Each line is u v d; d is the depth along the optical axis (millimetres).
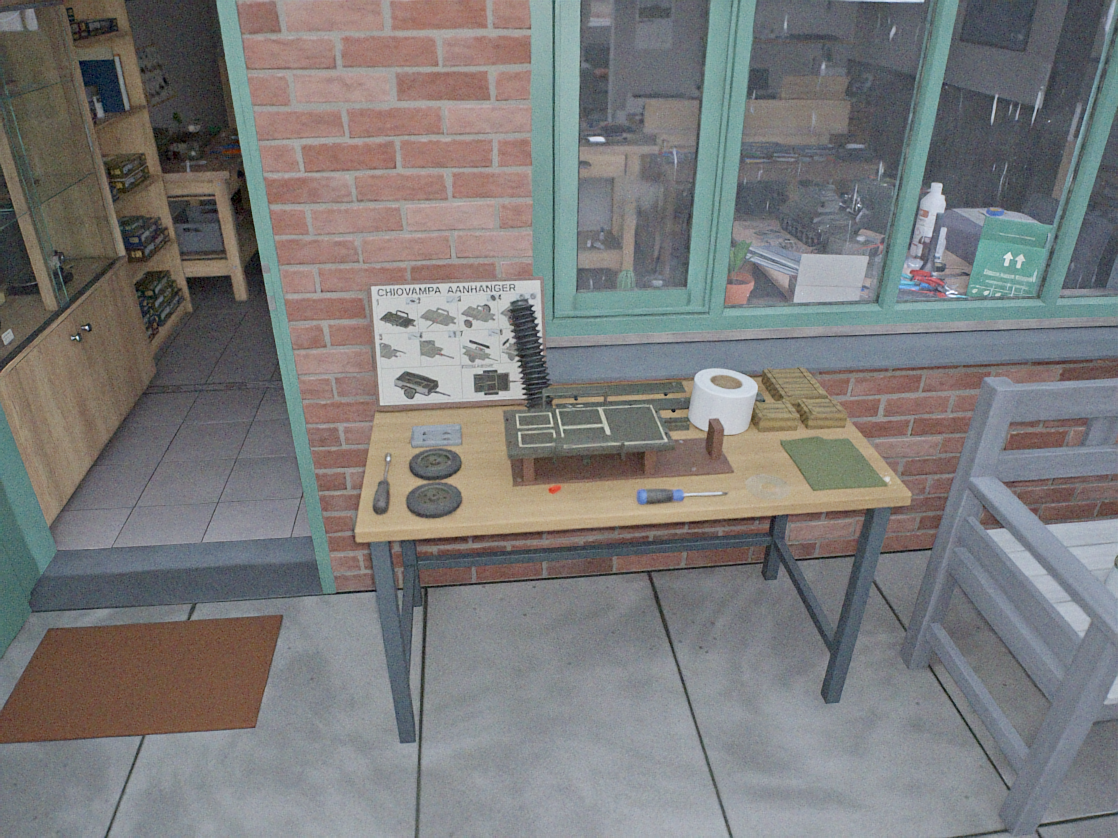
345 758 1969
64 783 1886
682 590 2512
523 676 2206
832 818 1832
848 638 2001
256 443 3254
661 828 1813
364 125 1820
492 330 2044
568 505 1710
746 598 2481
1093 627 1511
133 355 3424
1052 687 1651
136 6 4581
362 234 1948
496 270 2033
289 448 3222
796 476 1809
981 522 2659
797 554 2632
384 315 2006
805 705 2120
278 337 2051
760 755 1984
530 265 2035
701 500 1728
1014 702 2121
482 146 1875
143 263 3902
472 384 2067
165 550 2658
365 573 2468
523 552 2403
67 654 2236
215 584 2516
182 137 4894
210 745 1993
